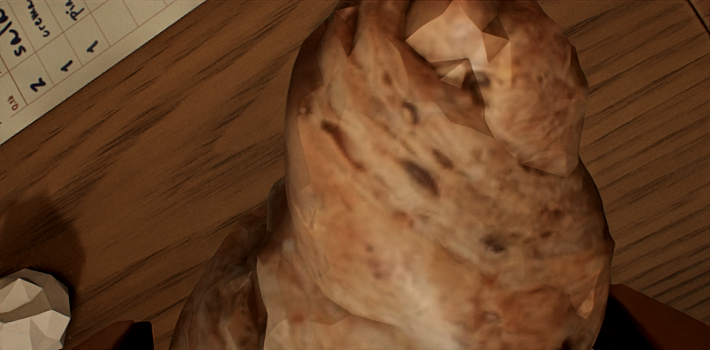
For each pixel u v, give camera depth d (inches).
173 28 16.53
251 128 16.04
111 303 16.36
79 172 16.71
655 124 14.53
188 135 16.29
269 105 16.00
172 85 16.44
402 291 4.51
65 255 16.64
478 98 4.43
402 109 4.38
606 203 14.60
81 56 16.84
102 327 16.36
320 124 4.47
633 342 4.89
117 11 16.75
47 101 16.92
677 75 14.52
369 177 4.42
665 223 14.37
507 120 4.44
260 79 16.08
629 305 5.36
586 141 14.75
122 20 16.72
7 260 16.89
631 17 14.75
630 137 14.60
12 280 15.76
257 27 16.17
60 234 16.70
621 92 14.69
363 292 4.59
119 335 5.55
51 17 17.05
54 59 16.96
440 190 4.42
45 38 17.04
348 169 4.43
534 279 4.60
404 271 4.48
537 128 4.50
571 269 4.68
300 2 16.03
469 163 4.42
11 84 17.12
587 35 14.88
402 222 4.44
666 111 14.51
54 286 15.96
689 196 14.33
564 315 4.71
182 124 16.34
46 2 17.10
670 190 14.40
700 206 14.28
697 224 14.27
